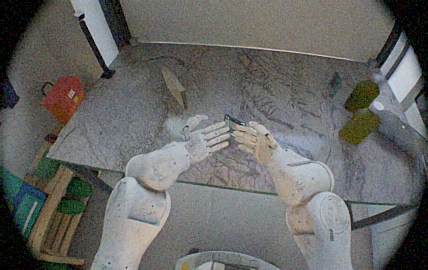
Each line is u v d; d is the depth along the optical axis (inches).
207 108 30.72
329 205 12.18
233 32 38.39
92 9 37.30
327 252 11.16
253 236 47.06
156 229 13.11
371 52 35.90
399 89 39.29
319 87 33.29
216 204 51.89
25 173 38.84
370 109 21.40
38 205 32.03
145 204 12.90
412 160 24.42
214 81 34.46
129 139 27.50
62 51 41.70
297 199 13.05
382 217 29.97
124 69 37.23
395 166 24.06
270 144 17.77
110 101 32.10
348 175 23.66
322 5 30.88
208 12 35.63
